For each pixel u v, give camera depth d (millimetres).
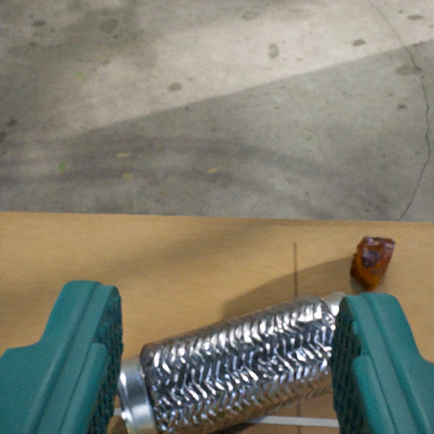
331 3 2170
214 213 1596
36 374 88
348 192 1618
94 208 1627
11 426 79
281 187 1640
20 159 1757
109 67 2004
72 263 571
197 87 1918
